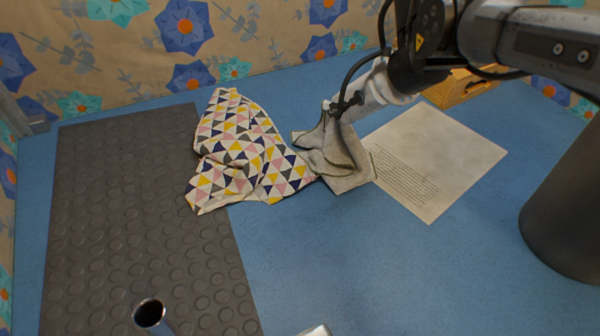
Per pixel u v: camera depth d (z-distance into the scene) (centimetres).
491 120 76.8
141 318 29.1
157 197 59.1
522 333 47.0
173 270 50.6
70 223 55.1
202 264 51.4
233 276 50.3
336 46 89.9
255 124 72.2
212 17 70.4
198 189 58.7
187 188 59.1
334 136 61.8
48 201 58.2
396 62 39.7
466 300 49.7
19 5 55.4
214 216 57.0
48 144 66.8
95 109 73.1
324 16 81.9
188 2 66.3
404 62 38.4
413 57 37.3
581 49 18.1
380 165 66.4
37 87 65.1
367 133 72.4
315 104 78.1
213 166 61.7
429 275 52.0
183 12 67.2
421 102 80.0
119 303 47.2
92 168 62.8
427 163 67.3
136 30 65.7
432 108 78.6
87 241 53.1
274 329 46.1
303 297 49.1
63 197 58.3
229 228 55.6
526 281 52.0
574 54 18.5
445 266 53.1
